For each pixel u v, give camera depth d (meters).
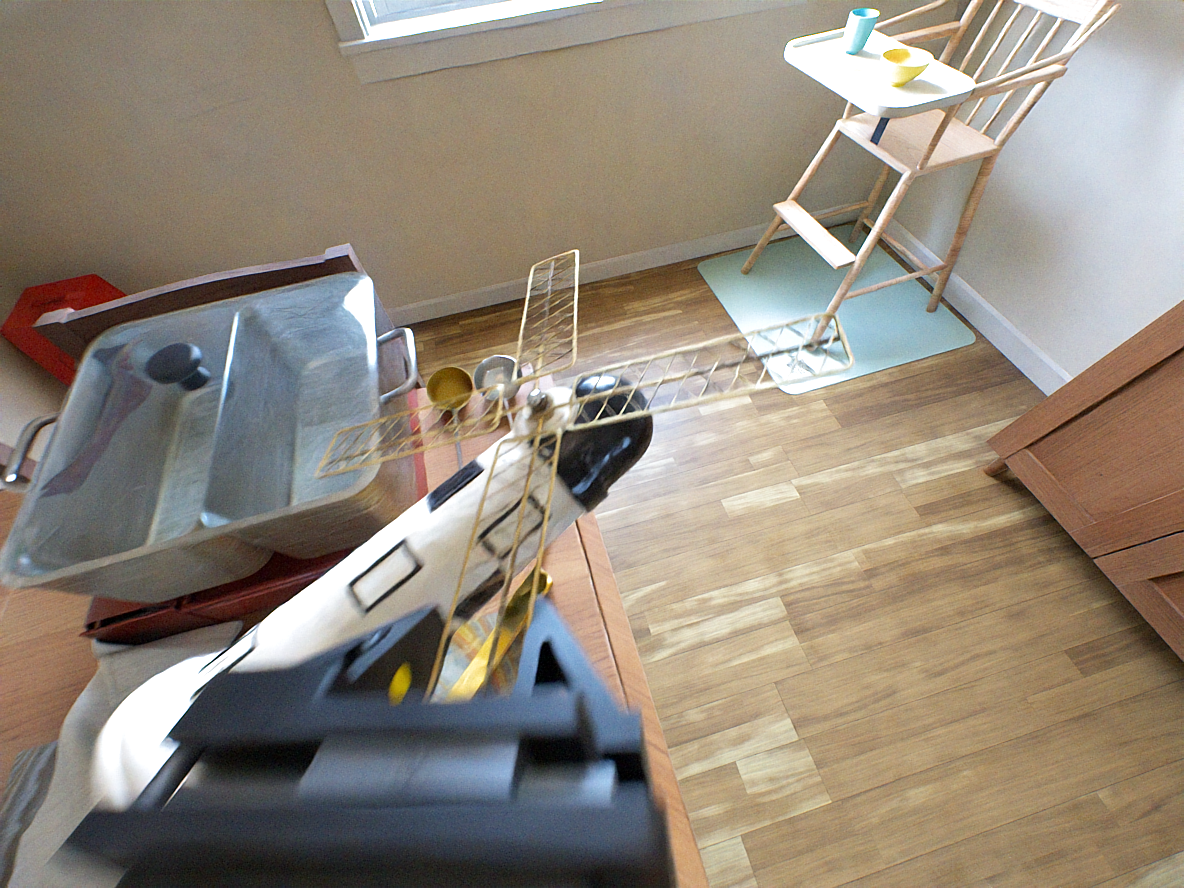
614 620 0.502
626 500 1.363
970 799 0.955
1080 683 1.050
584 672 0.112
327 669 0.095
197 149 1.196
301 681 0.093
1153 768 0.962
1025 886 0.882
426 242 1.574
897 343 1.612
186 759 0.089
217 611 0.459
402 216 1.479
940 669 1.082
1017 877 0.889
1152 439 0.916
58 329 0.559
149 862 0.073
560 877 0.063
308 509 0.335
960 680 1.068
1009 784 0.963
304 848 0.067
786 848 0.932
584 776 0.077
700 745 1.033
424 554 0.166
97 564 0.321
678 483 1.382
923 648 1.107
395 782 0.076
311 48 1.093
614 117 1.400
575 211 1.625
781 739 1.029
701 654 1.131
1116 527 1.009
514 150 1.403
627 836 0.062
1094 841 0.909
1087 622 1.115
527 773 0.078
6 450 0.675
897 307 1.704
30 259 1.303
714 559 1.253
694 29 1.266
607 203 1.632
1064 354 1.398
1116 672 1.057
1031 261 1.419
